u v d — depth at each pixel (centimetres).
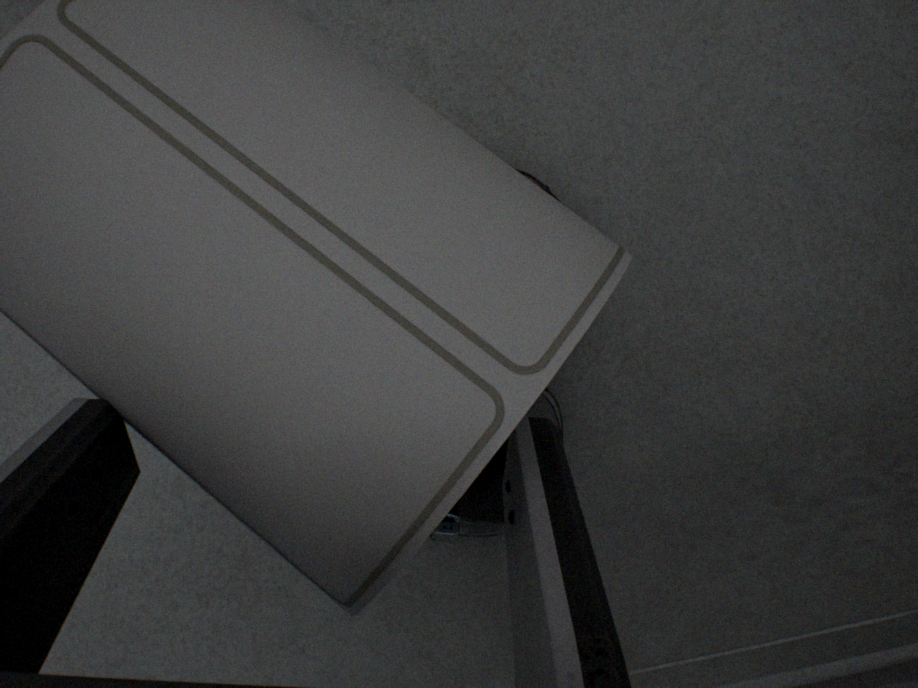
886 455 22.9
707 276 23.7
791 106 24.0
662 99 24.3
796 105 24.0
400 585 23.3
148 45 9.6
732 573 22.8
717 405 23.3
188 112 9.3
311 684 23.1
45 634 9.2
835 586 22.6
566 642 6.9
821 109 24.0
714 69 24.3
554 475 9.7
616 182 24.1
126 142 9.2
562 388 23.6
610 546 23.1
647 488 23.2
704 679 22.5
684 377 23.4
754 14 24.4
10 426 24.4
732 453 23.1
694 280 23.7
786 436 23.1
